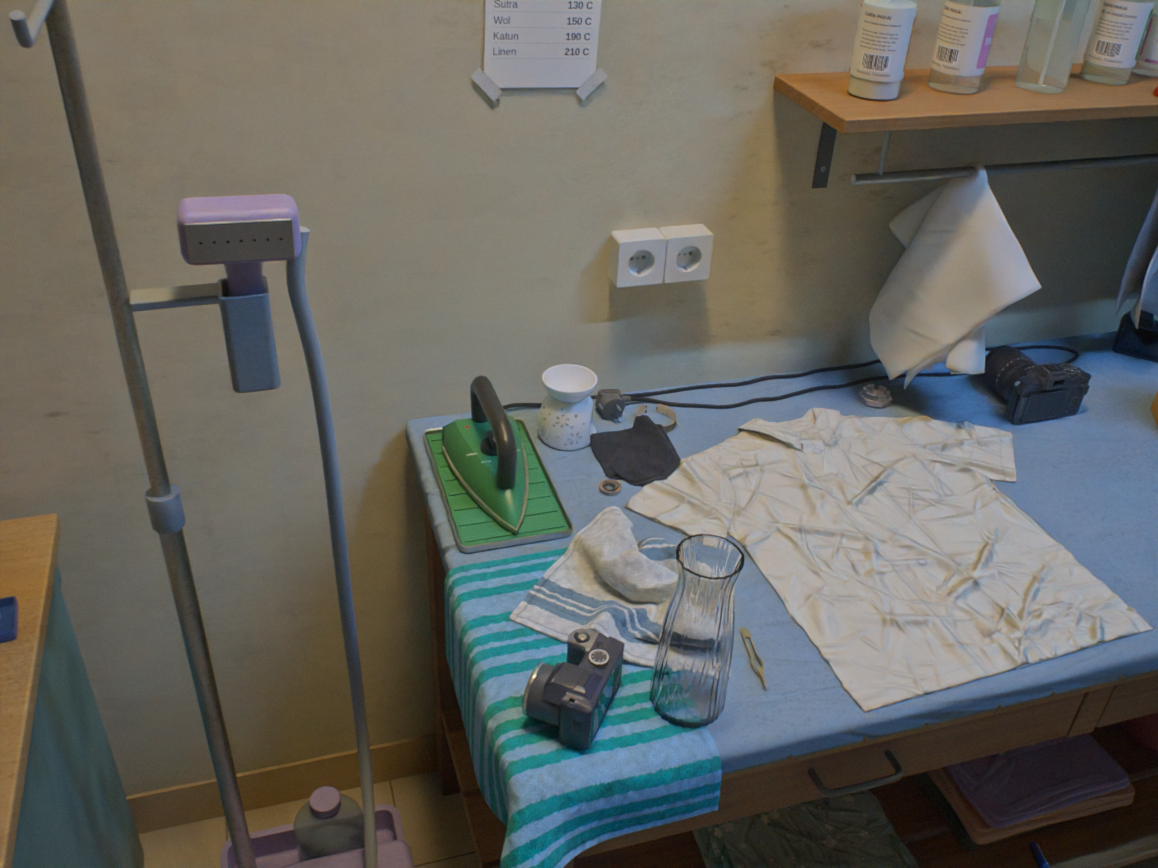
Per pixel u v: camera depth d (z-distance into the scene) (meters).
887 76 1.335
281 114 1.281
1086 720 1.331
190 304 1.020
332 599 1.726
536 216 1.457
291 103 1.277
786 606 1.260
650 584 1.216
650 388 1.681
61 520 1.497
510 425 1.335
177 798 1.863
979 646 1.215
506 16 1.293
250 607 1.685
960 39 1.359
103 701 1.701
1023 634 1.227
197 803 1.885
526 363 1.585
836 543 1.360
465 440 1.430
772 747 1.098
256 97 1.261
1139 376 1.768
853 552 1.347
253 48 1.230
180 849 1.863
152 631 1.653
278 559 1.649
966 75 1.381
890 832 1.602
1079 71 1.535
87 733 1.541
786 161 1.527
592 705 1.039
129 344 1.029
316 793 1.689
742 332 1.674
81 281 1.320
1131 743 1.854
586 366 1.621
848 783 1.243
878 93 1.348
